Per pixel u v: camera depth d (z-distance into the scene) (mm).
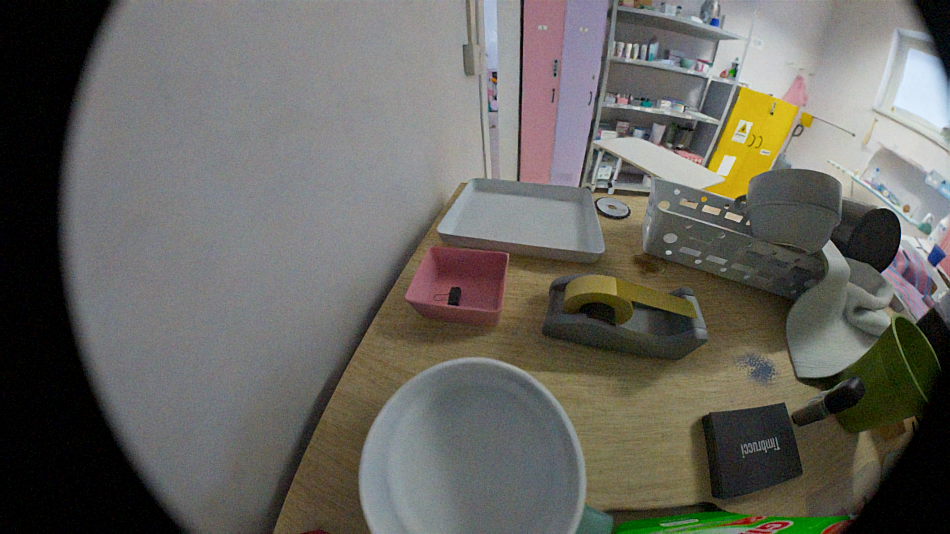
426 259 236
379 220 271
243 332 102
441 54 375
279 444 104
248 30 81
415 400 117
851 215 178
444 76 404
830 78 1000
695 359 171
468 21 463
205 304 78
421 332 205
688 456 107
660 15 1135
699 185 746
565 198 404
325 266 188
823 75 1071
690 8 1288
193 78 58
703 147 1791
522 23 1520
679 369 167
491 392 140
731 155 1607
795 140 1576
